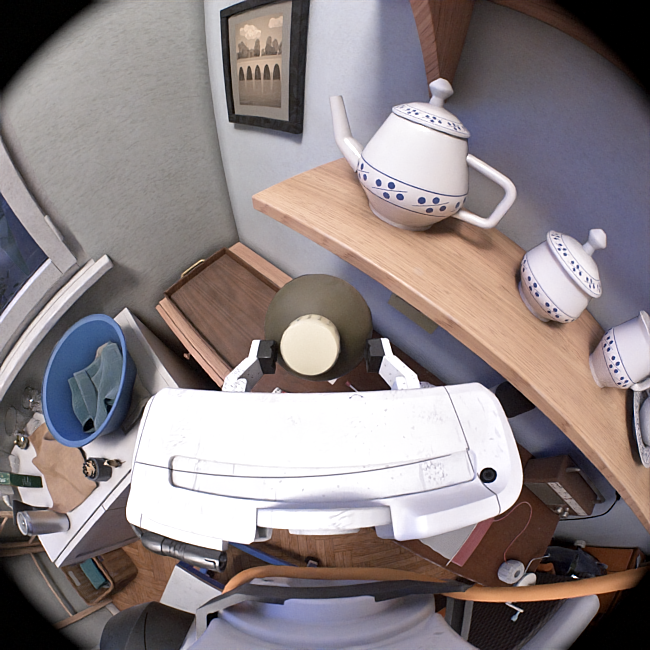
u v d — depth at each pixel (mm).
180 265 709
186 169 503
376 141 181
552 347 184
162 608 61
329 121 317
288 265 762
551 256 158
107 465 367
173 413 104
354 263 227
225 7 156
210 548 71
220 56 276
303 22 164
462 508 65
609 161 95
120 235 461
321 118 320
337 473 90
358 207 254
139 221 488
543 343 186
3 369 251
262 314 701
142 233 518
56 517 226
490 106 162
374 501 79
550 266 160
